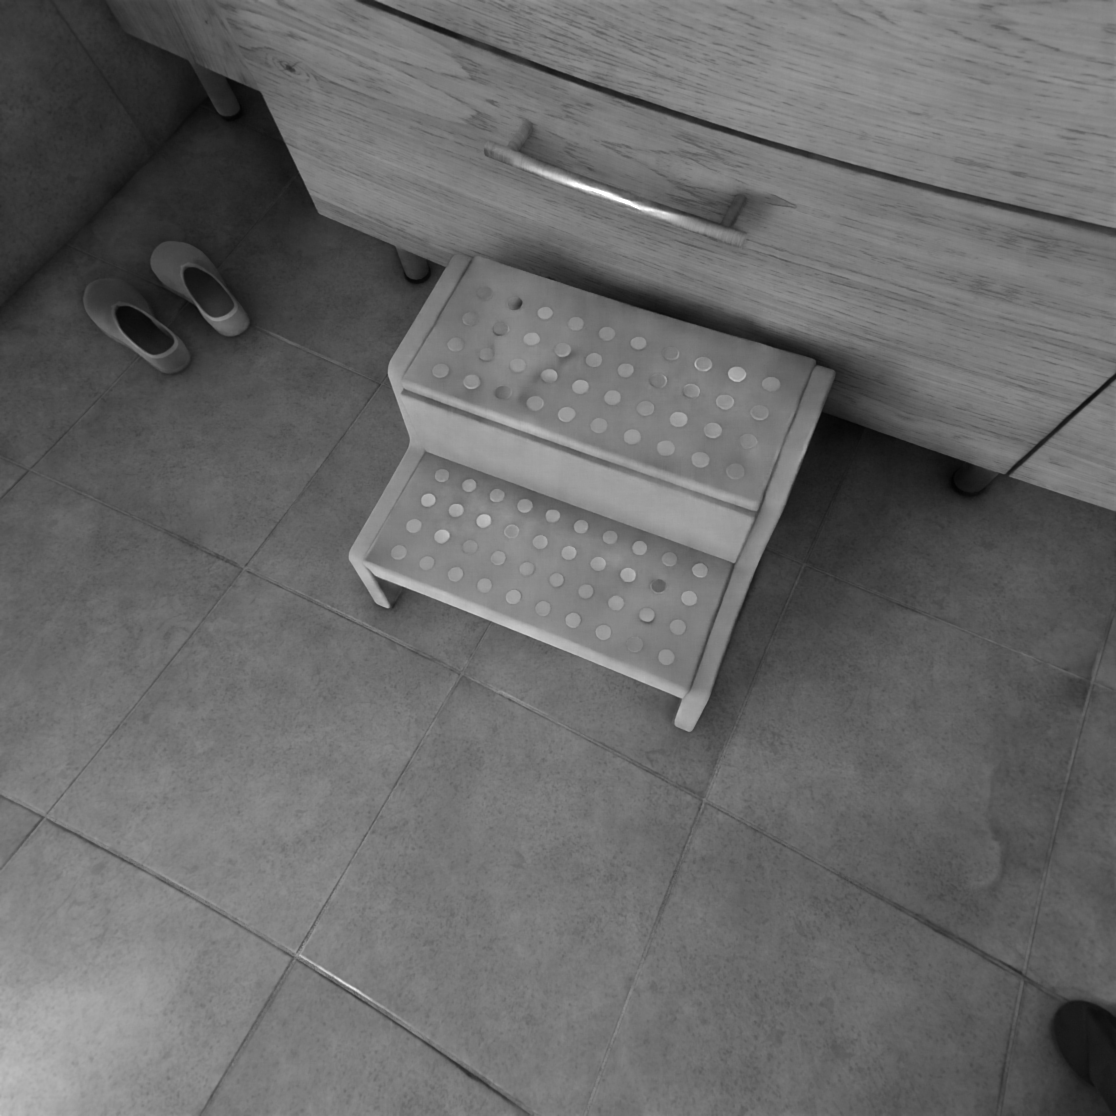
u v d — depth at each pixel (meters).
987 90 0.506
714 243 0.698
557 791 0.817
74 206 1.124
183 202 1.160
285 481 0.977
